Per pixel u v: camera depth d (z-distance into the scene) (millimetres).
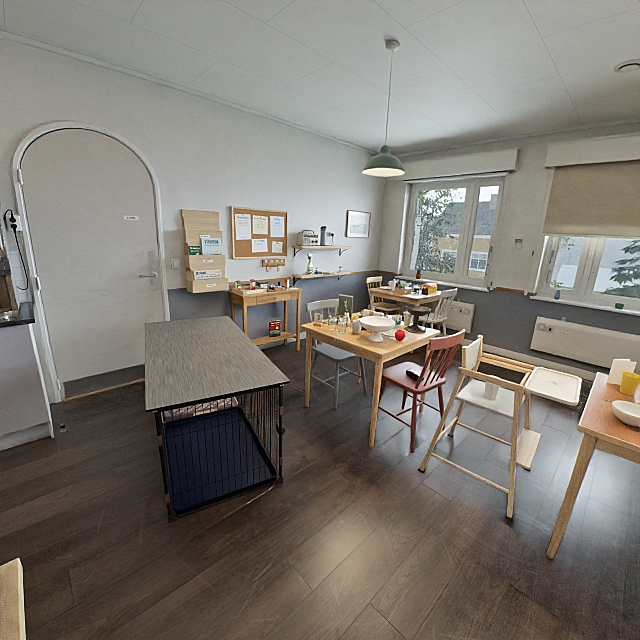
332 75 2418
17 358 1881
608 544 1493
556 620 1174
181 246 3002
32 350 1926
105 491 1707
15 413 1927
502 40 1860
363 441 2251
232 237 3331
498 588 1295
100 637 1068
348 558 1412
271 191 3560
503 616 1190
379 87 2583
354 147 4305
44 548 1368
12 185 2094
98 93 2312
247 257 3508
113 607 1165
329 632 1129
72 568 1294
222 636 1101
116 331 2754
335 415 2565
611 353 3168
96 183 2424
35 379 1966
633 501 1758
